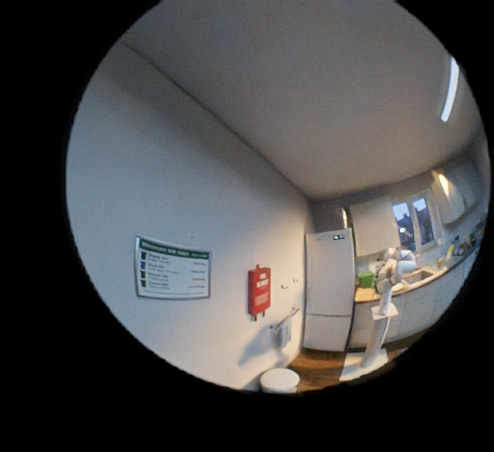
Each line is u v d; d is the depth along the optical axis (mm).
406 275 658
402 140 679
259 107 604
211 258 406
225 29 213
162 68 267
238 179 704
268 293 549
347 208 1723
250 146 886
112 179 142
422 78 194
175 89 383
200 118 531
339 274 936
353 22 144
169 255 266
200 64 337
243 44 295
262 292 517
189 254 336
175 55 241
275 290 664
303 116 653
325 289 919
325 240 1203
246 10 145
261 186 891
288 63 388
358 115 593
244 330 319
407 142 681
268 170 1037
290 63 387
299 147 892
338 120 652
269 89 510
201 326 190
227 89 490
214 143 598
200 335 150
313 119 667
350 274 874
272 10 156
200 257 370
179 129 417
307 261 1190
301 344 557
